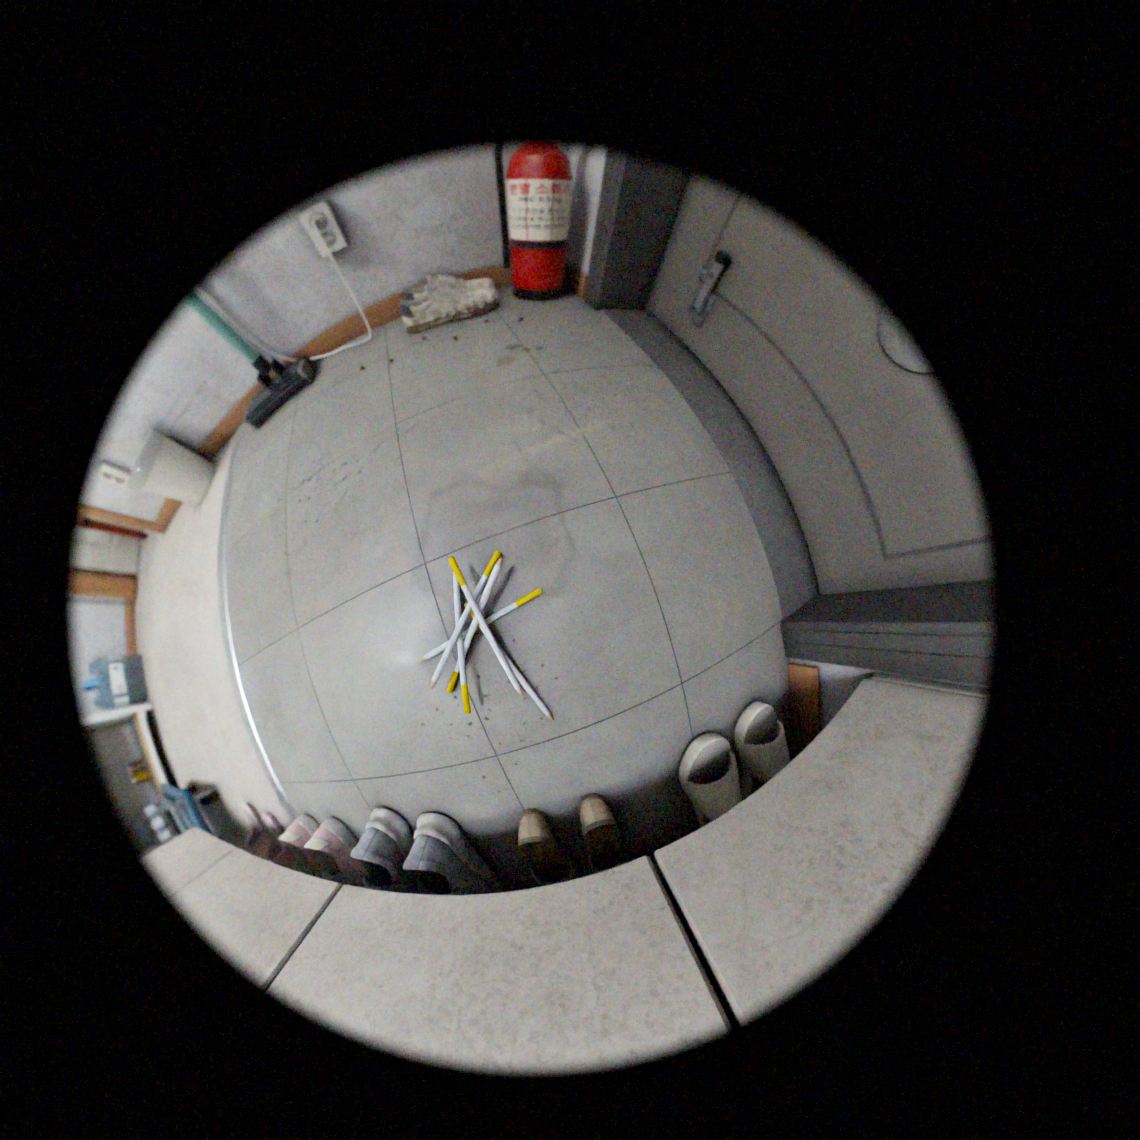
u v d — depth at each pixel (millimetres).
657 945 59
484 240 195
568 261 264
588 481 310
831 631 200
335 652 303
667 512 308
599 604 304
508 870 287
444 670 302
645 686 299
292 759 296
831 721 140
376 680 302
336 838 253
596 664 301
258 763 294
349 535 310
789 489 288
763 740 268
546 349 323
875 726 89
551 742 297
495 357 323
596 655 302
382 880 220
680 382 317
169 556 320
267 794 291
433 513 310
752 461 309
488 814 293
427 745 298
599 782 294
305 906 88
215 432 275
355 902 114
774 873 64
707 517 308
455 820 292
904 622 89
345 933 74
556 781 295
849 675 176
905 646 87
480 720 299
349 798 293
